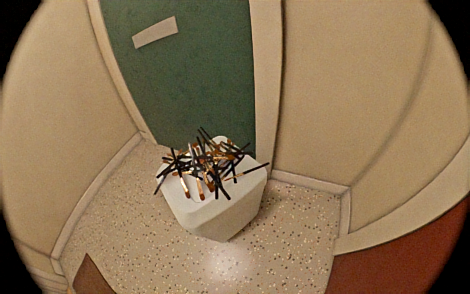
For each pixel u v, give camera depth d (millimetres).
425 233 87
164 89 657
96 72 675
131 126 1134
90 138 772
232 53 412
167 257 566
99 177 877
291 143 613
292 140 599
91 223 659
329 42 283
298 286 419
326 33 269
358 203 494
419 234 104
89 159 784
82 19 359
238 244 611
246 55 401
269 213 709
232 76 477
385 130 352
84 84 617
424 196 128
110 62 684
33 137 308
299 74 396
